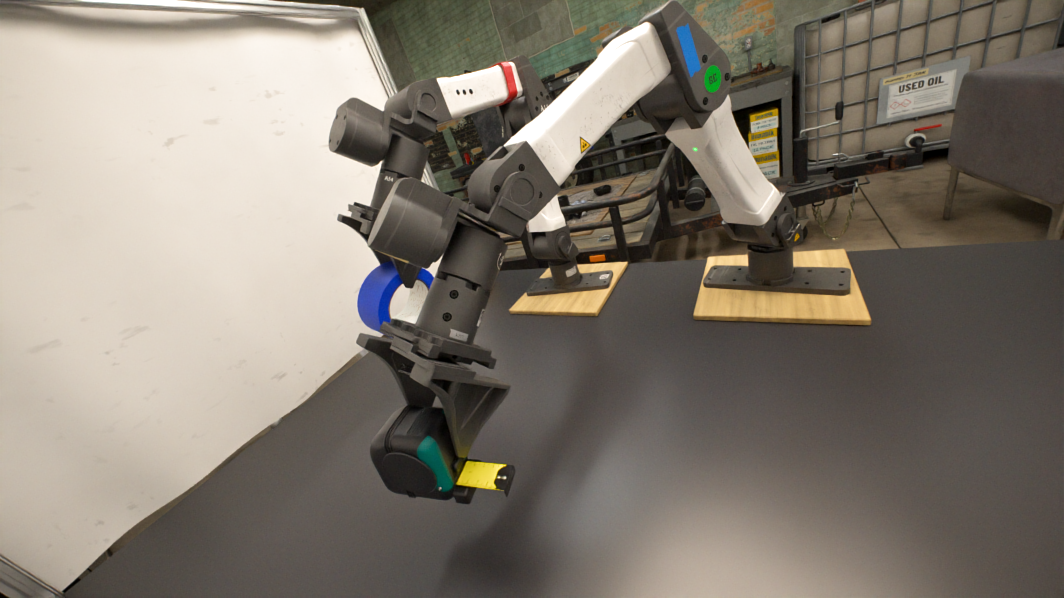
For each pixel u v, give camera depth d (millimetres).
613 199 1603
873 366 414
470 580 344
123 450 548
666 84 395
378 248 298
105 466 538
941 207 2013
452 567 360
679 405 448
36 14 492
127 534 1690
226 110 670
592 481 394
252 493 546
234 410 662
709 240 2535
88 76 528
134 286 562
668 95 397
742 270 636
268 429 2120
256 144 706
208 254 630
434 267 1068
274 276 725
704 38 361
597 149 4650
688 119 406
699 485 356
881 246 1865
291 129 751
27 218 486
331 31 831
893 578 259
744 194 480
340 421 642
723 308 574
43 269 495
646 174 2922
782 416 394
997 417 330
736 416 411
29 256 486
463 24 4679
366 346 322
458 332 317
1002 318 418
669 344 554
